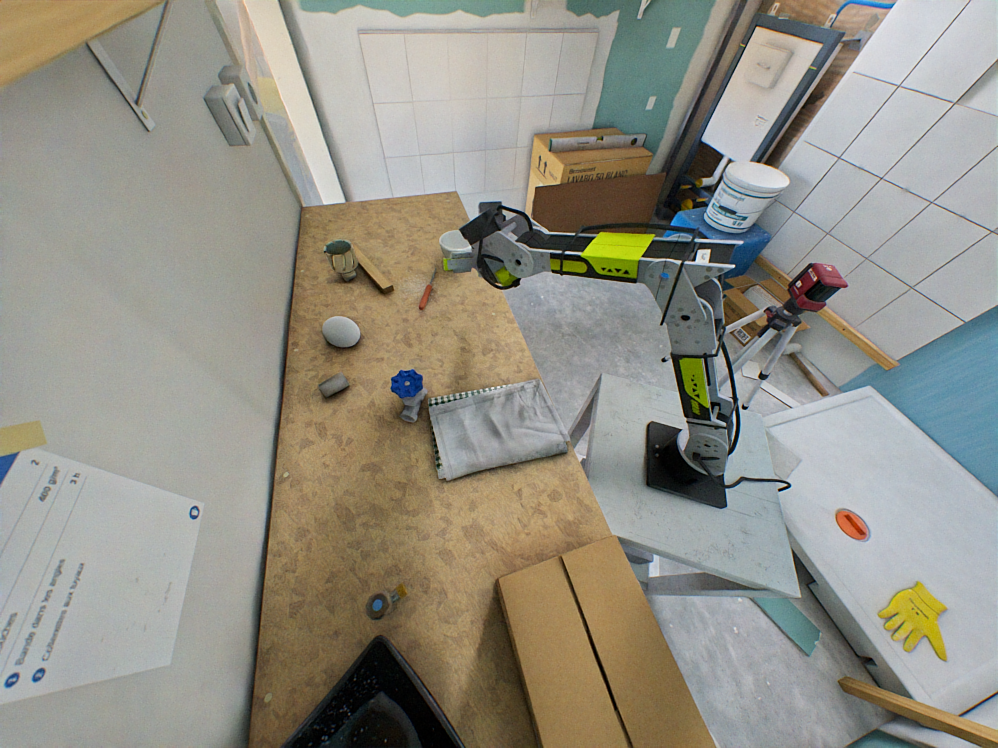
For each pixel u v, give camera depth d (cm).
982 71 106.9
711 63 191.7
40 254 26.5
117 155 36.3
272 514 48.8
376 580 44.4
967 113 111.2
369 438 56.5
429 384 63.5
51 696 21.5
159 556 31.1
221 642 36.2
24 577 21.4
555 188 180.7
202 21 63.5
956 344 124.5
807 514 117.2
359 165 184.9
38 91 29.2
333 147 174.8
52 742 21.1
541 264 47.8
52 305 26.6
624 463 64.8
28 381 23.9
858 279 147.0
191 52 56.9
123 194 36.0
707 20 176.7
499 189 218.3
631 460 65.2
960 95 111.8
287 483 51.5
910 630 97.6
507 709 37.6
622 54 178.1
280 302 71.9
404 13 143.3
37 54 9.3
